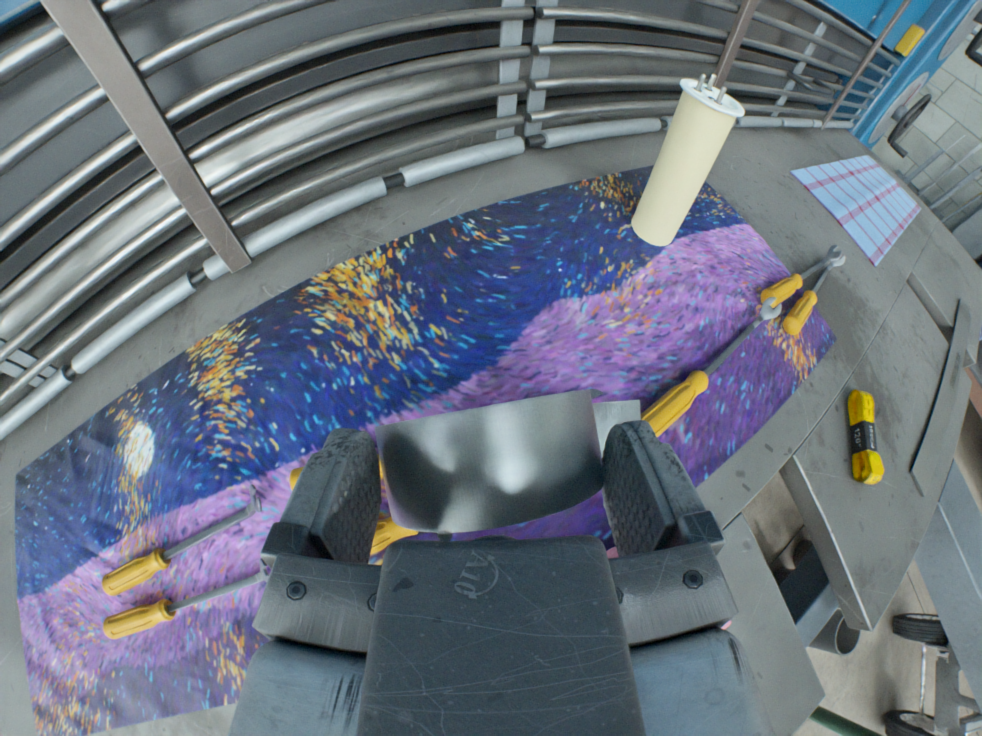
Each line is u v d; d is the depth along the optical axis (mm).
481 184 348
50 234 195
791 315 272
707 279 306
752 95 535
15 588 149
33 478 199
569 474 117
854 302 315
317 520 83
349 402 253
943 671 438
